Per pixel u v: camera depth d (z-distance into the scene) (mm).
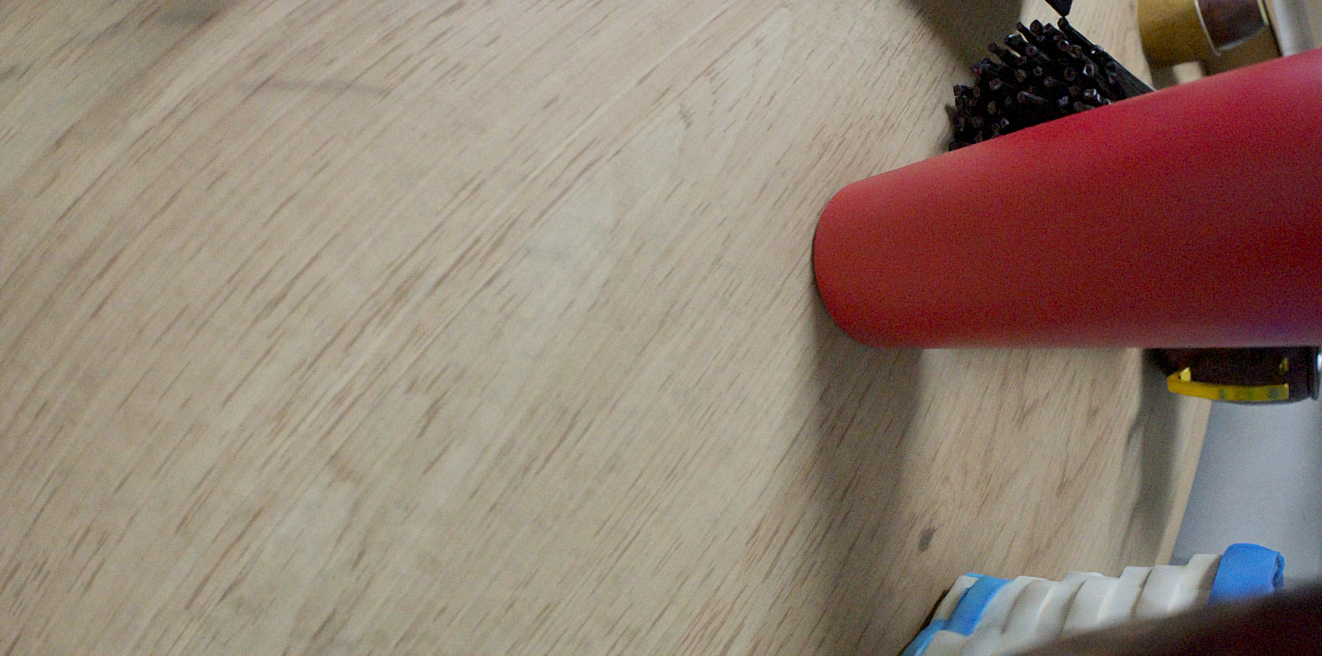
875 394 173
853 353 169
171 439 87
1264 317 69
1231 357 234
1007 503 209
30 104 70
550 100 128
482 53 120
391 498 108
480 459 118
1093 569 256
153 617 80
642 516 135
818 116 167
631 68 138
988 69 181
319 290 103
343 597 101
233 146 94
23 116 70
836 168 169
